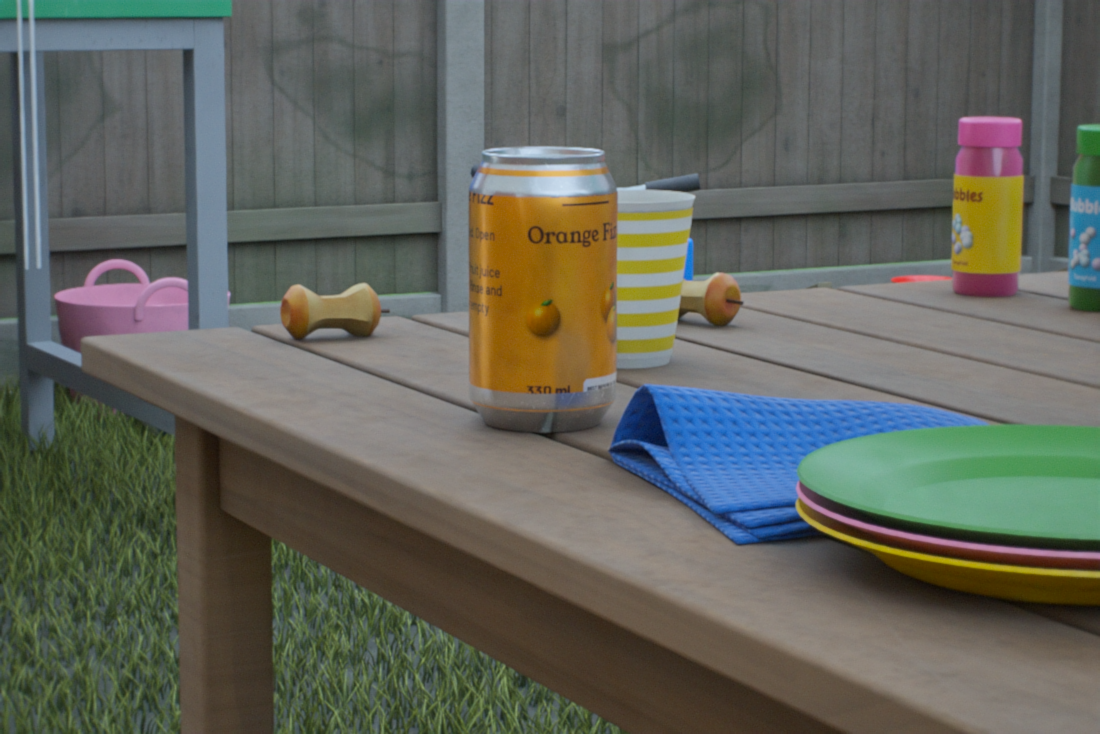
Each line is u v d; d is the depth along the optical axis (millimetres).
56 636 3422
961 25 6586
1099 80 6558
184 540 1366
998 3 6631
